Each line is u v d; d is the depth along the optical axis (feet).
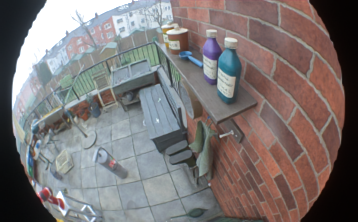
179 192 5.083
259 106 1.252
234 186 2.442
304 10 0.233
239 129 1.764
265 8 0.625
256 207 1.500
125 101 9.211
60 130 8.584
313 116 0.524
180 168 5.992
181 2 1.997
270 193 1.140
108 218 3.821
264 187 1.305
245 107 1.229
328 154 0.264
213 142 3.129
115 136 7.733
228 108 1.251
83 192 4.742
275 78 0.904
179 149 4.752
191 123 4.824
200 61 1.975
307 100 0.578
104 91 9.206
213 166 3.722
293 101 0.748
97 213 3.898
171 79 7.685
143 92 8.024
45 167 5.123
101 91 9.025
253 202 1.621
